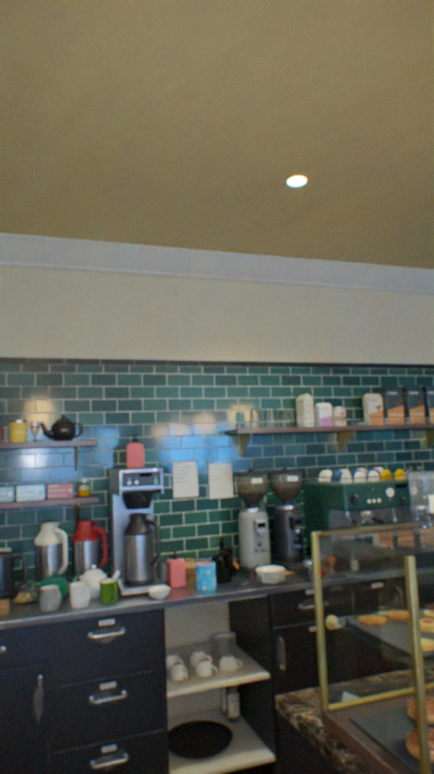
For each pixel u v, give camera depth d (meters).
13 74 1.778
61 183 2.490
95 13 1.549
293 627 2.728
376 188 2.665
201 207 2.791
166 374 3.318
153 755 2.446
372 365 3.794
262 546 3.074
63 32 1.612
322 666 1.289
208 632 3.201
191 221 2.953
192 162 2.358
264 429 3.240
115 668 2.437
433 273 3.944
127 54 1.711
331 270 3.697
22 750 2.282
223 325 3.479
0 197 2.597
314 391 3.628
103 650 2.430
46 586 2.497
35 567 2.826
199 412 3.355
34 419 3.043
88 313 3.213
